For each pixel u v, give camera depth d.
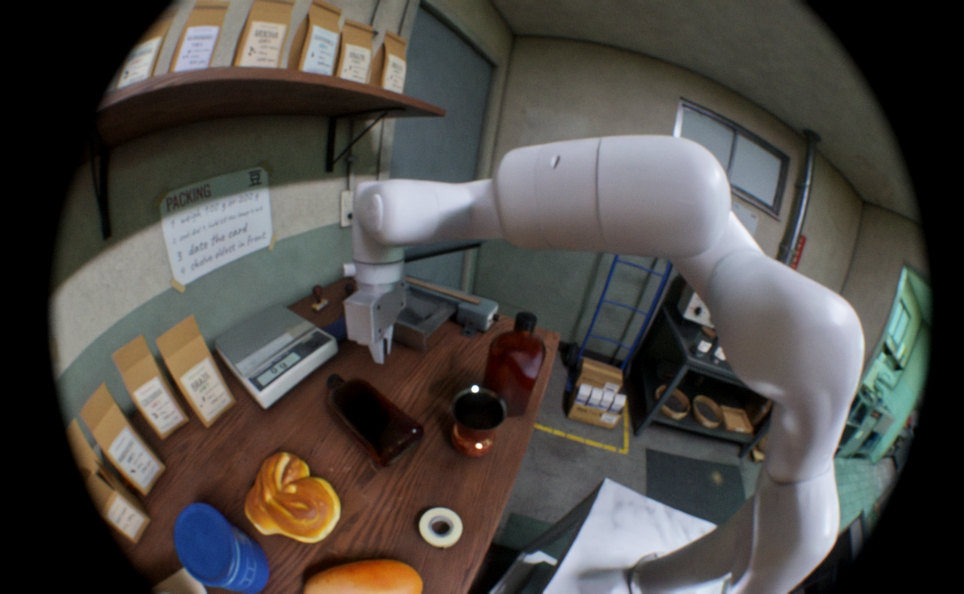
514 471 0.389
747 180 1.175
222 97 0.172
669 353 1.888
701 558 0.175
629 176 0.126
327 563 0.198
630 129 1.355
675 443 1.439
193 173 0.273
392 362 0.566
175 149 0.201
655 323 1.842
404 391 0.502
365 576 0.175
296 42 0.226
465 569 0.240
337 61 0.348
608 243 0.160
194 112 0.166
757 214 1.199
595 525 0.378
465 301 0.724
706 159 0.103
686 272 0.217
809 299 0.069
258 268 0.537
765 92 0.644
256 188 0.450
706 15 0.389
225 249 0.422
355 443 0.379
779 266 0.103
